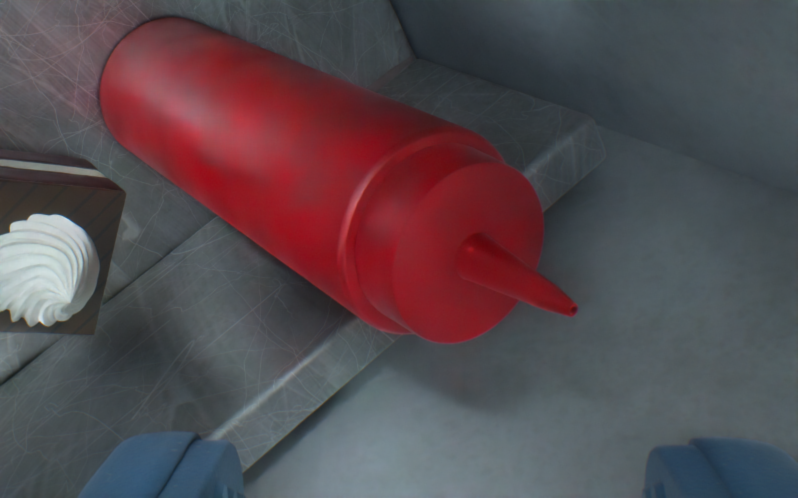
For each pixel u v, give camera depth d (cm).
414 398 34.8
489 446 32.0
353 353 35.0
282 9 42.3
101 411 36.7
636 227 36.4
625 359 32.3
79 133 39.6
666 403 30.5
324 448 34.9
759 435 28.4
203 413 34.4
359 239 25.8
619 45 37.2
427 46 49.3
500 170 25.5
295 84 30.8
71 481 34.6
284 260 29.5
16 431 38.0
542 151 37.1
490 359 34.7
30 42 37.9
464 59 47.2
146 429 35.0
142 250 42.1
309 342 34.8
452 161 25.3
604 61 38.5
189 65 34.8
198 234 42.7
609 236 36.6
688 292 33.2
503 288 24.3
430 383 35.0
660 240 35.4
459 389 34.3
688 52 34.4
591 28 37.9
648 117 38.5
